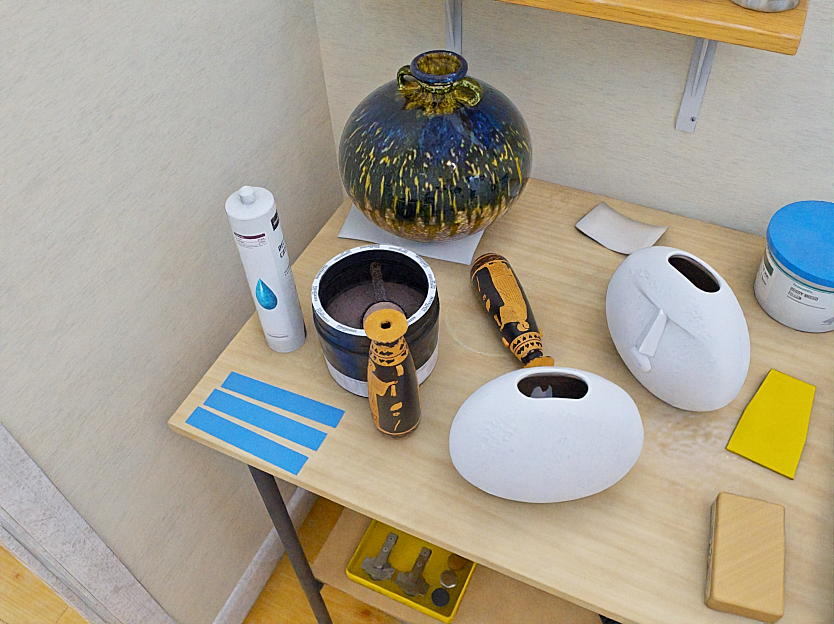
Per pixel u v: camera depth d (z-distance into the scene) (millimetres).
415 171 825
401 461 769
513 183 864
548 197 1035
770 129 877
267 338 863
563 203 1025
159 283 918
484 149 831
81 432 866
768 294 859
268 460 776
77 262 782
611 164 1015
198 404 828
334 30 1058
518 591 1187
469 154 825
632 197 1038
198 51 855
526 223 1002
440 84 814
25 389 766
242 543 1354
